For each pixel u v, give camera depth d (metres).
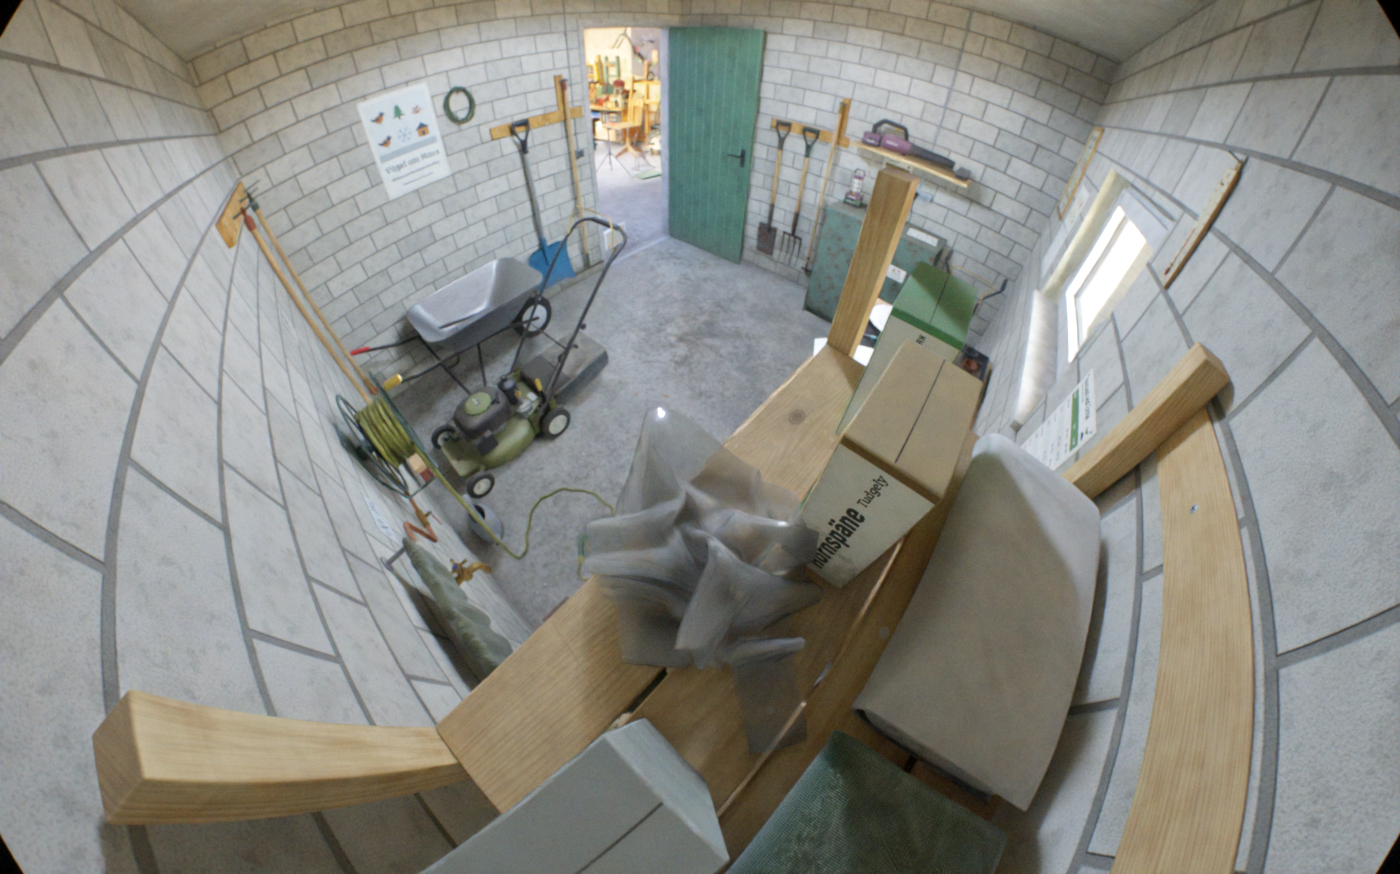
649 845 0.104
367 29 1.064
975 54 1.438
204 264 0.424
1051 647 0.237
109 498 0.107
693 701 0.283
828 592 0.340
